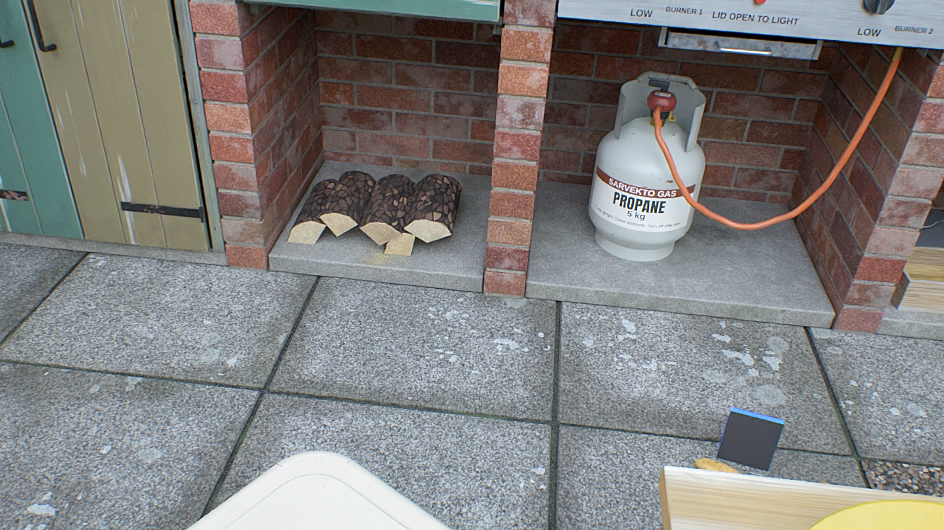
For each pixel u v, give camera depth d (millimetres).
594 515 1439
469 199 2282
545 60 1628
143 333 1792
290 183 2124
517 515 1431
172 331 1804
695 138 1915
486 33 2175
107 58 1704
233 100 1751
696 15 1512
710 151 2300
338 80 2301
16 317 1812
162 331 1802
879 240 1779
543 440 1586
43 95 1770
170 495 1425
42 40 1650
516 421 1626
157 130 1790
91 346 1746
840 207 1960
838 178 1992
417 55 2230
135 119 1780
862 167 1858
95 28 1669
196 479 1458
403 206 2066
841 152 1991
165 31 1657
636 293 1941
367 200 2100
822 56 2117
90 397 1616
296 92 2093
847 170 1942
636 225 1966
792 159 2288
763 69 2156
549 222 2198
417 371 1736
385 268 1976
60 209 1940
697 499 544
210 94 1748
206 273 1998
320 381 1692
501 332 1865
